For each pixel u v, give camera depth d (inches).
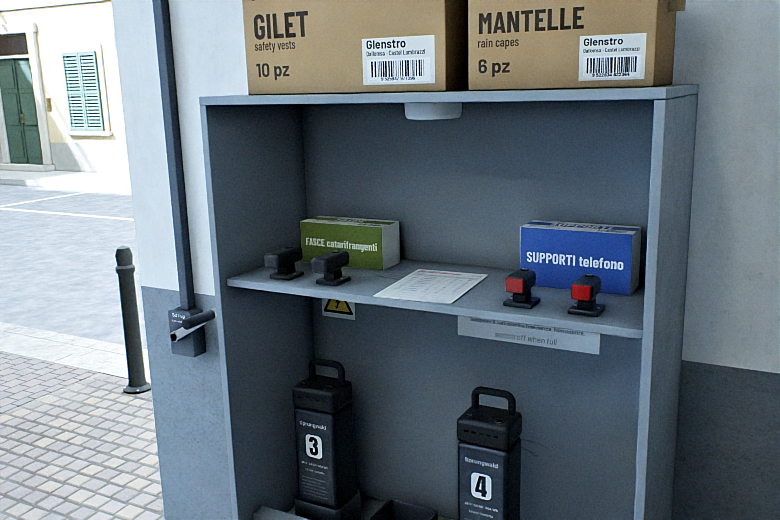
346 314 69.89
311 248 64.79
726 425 56.71
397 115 63.24
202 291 78.91
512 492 58.67
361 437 72.07
